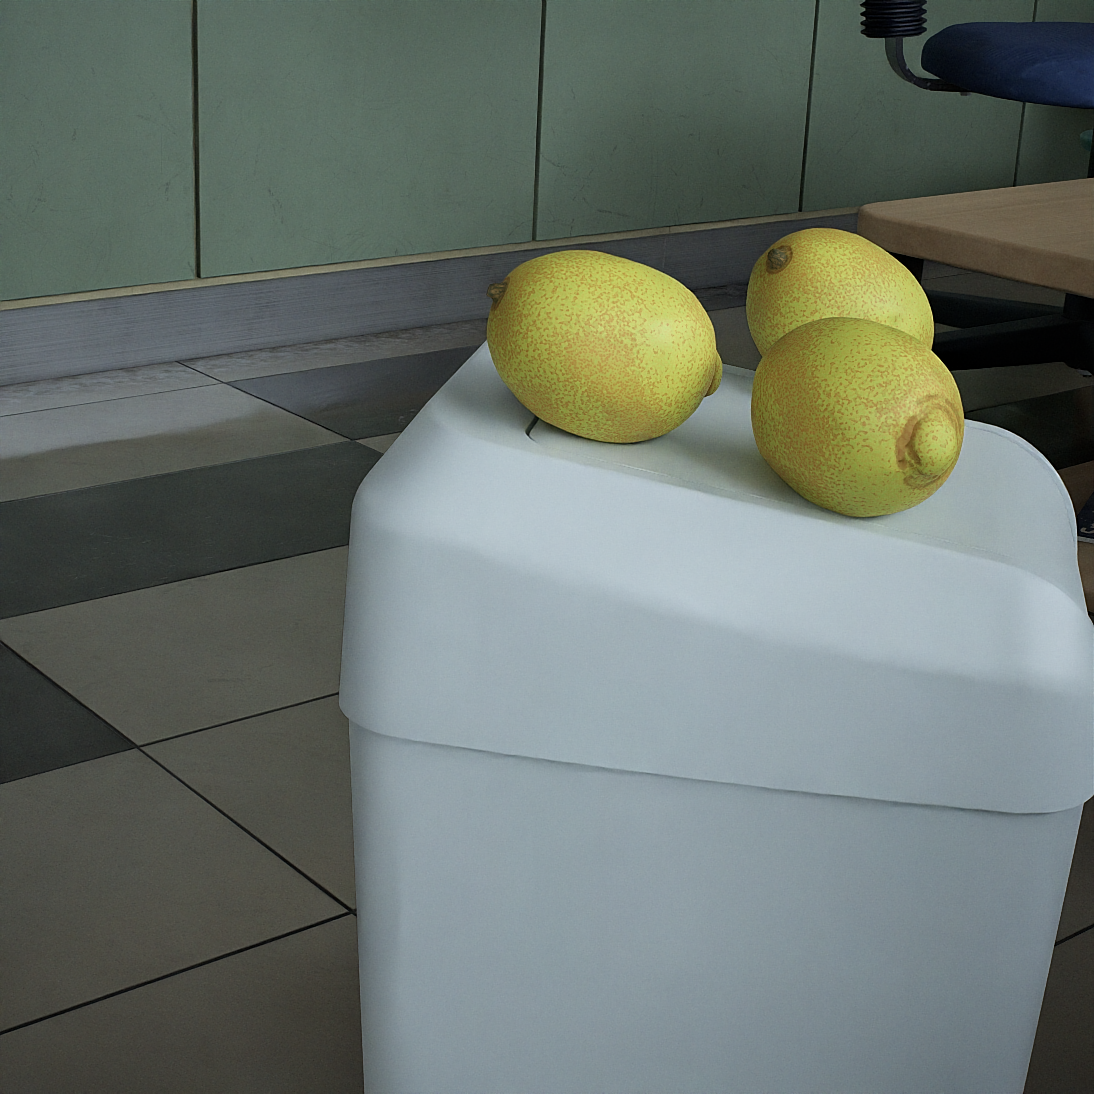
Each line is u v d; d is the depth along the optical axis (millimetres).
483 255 2939
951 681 712
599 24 2924
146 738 1550
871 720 720
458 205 2857
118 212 2517
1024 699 710
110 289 2555
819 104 3268
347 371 2646
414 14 2713
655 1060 792
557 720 744
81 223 2489
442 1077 819
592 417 748
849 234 863
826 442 710
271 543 1990
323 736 1569
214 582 1880
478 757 760
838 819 738
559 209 2980
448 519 735
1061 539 803
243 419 2407
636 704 735
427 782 770
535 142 2913
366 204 2755
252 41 2566
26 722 1569
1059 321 2511
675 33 3023
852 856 743
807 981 766
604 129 2990
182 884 1338
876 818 736
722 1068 787
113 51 2447
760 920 759
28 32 2370
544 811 762
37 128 2414
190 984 1222
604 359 731
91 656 1699
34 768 1493
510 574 732
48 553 1936
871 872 744
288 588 1873
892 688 716
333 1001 1211
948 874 740
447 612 742
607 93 2973
